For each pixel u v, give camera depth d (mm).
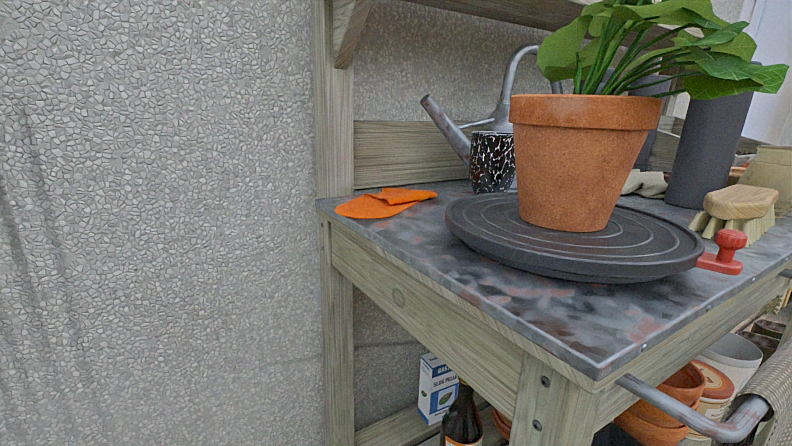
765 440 977
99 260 490
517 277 321
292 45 544
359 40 595
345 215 475
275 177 583
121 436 567
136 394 561
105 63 440
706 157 545
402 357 849
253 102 537
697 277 333
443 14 663
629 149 323
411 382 889
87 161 456
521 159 366
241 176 556
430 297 386
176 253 537
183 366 588
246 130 542
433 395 794
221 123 522
